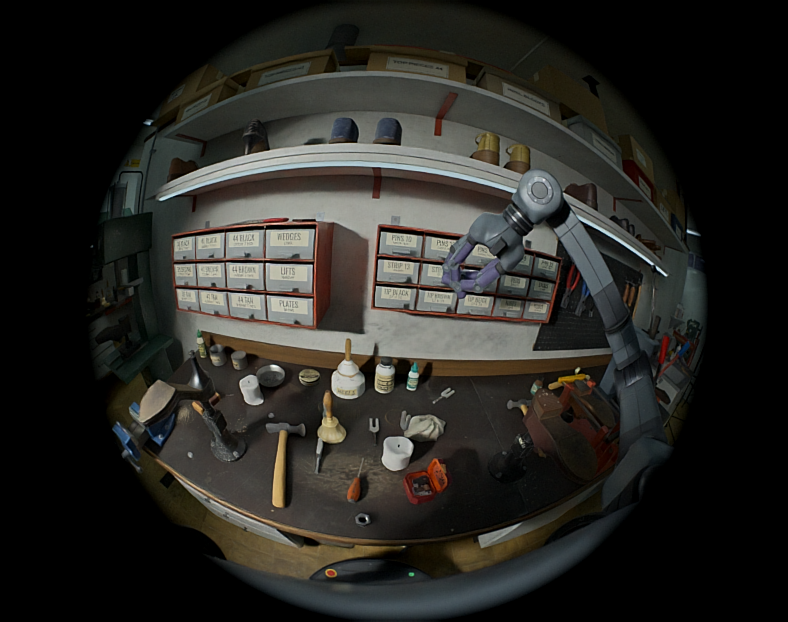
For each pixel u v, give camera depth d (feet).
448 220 2.522
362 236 2.546
